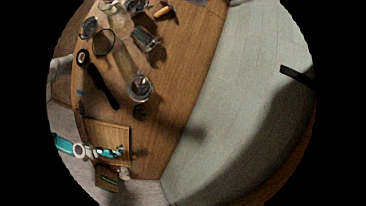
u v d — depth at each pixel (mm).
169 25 319
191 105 493
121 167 479
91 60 253
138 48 317
